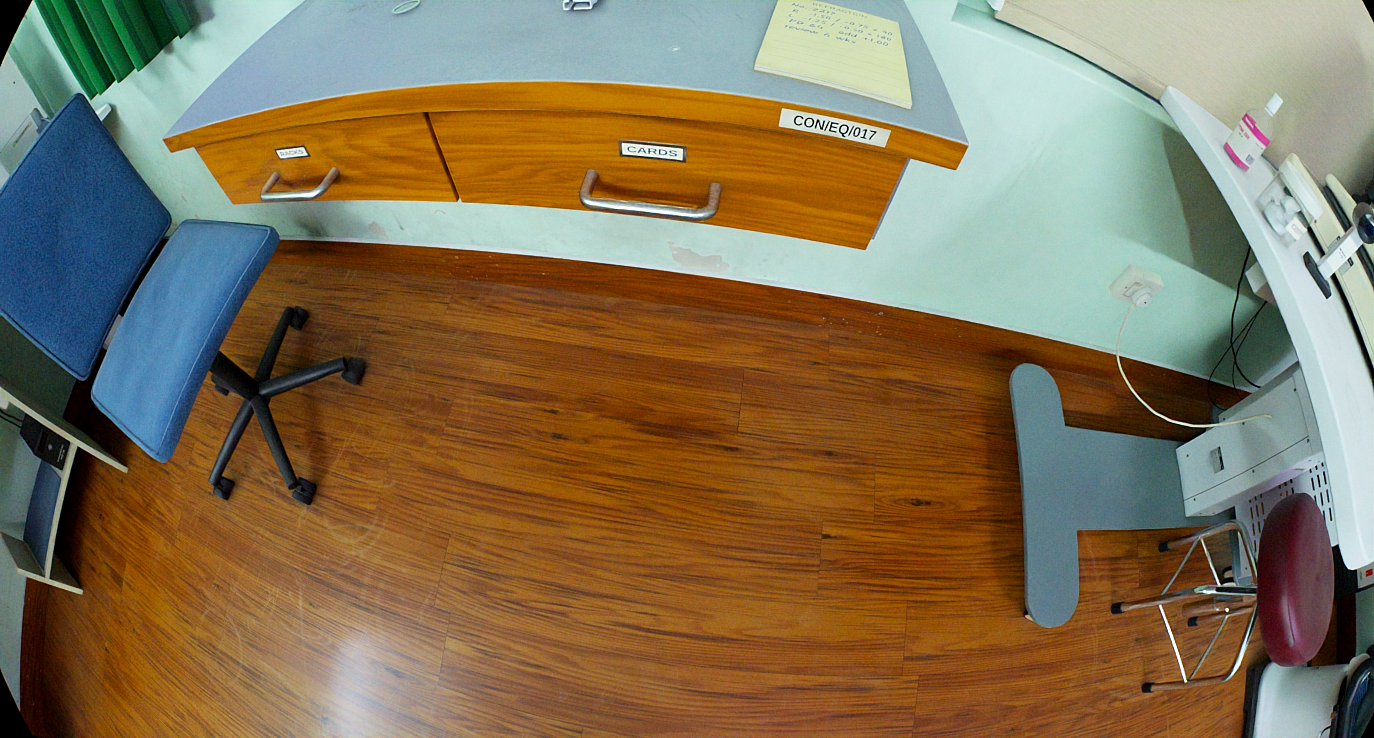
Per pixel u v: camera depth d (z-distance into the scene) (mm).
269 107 285
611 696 779
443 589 843
